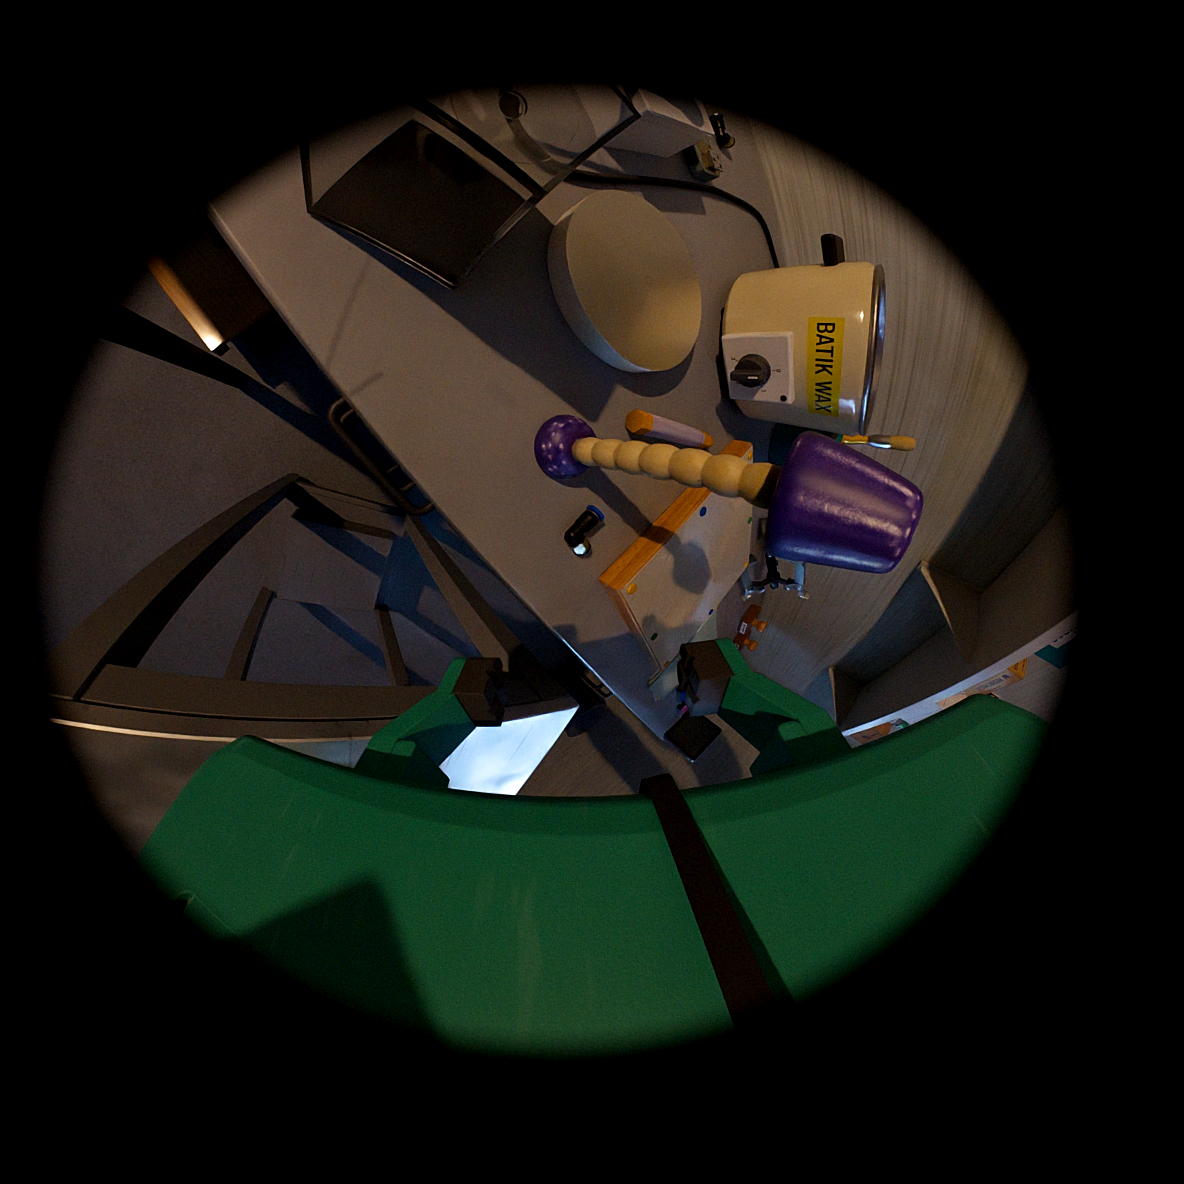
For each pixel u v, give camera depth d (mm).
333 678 1009
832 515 57
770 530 73
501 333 115
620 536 237
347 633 980
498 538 172
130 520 376
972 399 134
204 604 605
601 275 107
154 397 314
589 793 1478
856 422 157
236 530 276
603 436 181
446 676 78
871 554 54
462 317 102
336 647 971
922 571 316
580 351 142
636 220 94
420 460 126
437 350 105
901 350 175
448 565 515
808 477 59
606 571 244
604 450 132
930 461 230
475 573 1217
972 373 117
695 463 98
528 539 185
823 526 60
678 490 258
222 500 555
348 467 758
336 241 55
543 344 129
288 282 56
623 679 383
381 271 73
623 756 1566
